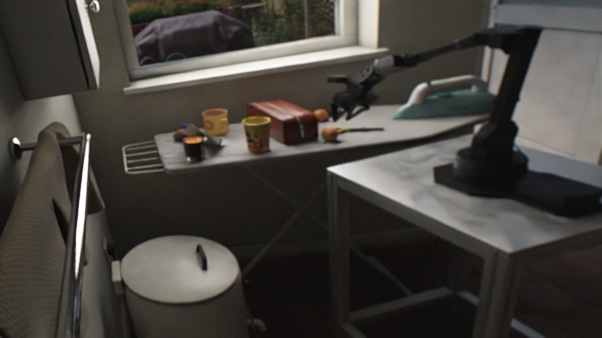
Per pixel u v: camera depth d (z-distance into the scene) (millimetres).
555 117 2253
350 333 1450
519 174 1007
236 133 1626
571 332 1445
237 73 1673
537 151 1167
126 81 1740
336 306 1468
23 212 479
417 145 1792
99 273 1412
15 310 357
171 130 1821
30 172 588
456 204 1006
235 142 1544
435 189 1079
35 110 995
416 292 1721
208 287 1173
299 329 1648
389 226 1967
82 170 582
